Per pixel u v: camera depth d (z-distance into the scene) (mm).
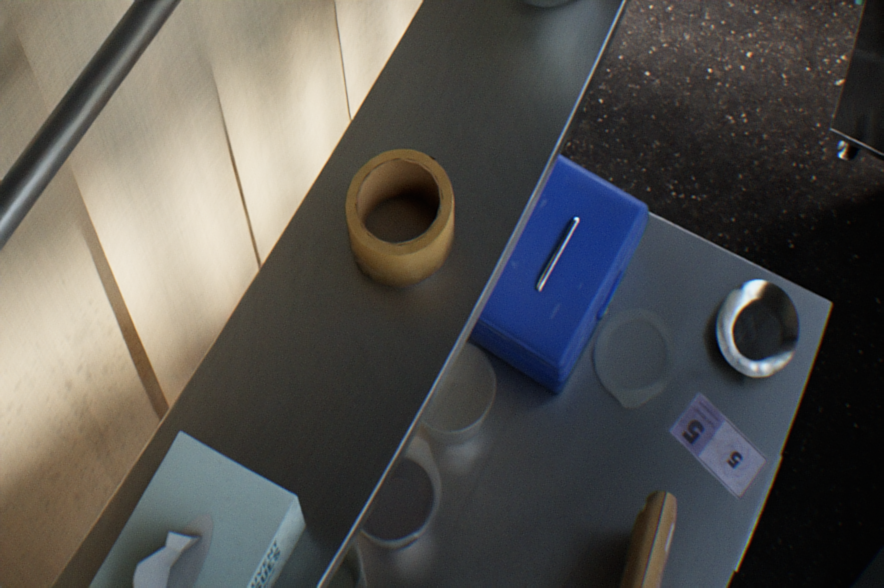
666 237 1560
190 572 882
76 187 1051
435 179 1059
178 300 1322
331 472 970
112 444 1256
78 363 1149
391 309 1048
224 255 1382
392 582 1380
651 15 2818
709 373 1424
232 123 1322
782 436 1338
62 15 1009
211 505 913
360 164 1145
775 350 1407
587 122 2692
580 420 1442
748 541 1380
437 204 1079
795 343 1393
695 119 2617
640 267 1545
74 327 1123
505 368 1514
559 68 1153
